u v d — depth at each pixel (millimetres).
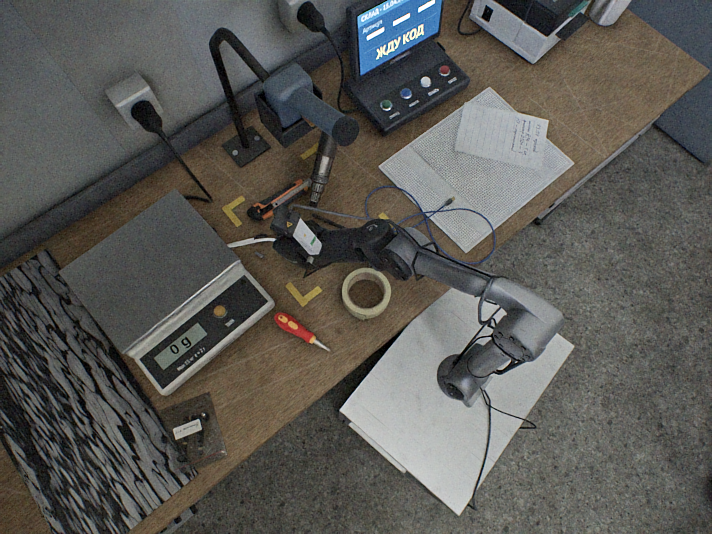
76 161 919
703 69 1165
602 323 1877
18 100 754
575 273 1946
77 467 850
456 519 1640
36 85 754
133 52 820
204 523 1627
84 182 973
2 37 671
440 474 976
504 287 601
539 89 1142
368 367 1809
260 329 939
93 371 906
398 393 1029
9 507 830
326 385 904
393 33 1007
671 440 1735
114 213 1020
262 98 660
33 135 817
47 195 936
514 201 1038
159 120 853
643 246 1989
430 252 692
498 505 1656
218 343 885
